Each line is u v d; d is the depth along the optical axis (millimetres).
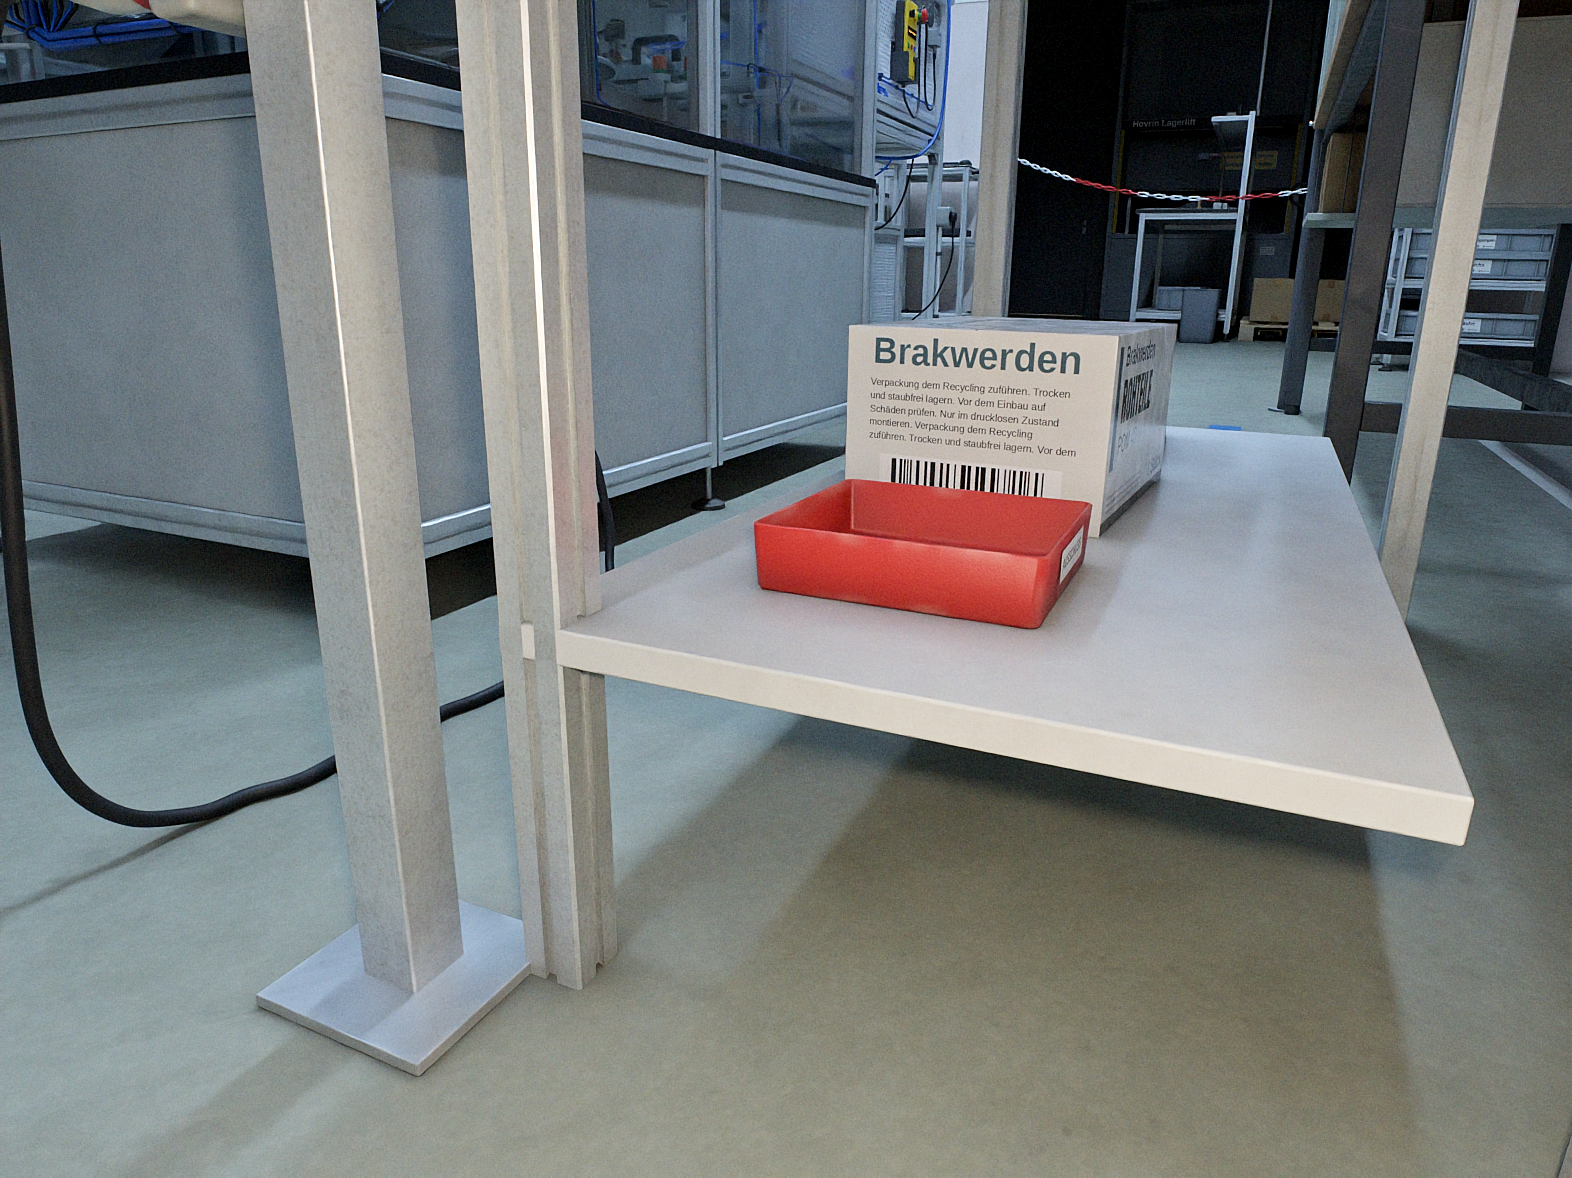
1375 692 444
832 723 921
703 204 1608
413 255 1078
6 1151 456
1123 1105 495
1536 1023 550
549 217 462
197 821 731
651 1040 535
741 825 748
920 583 535
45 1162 451
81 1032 530
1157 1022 552
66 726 890
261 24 428
